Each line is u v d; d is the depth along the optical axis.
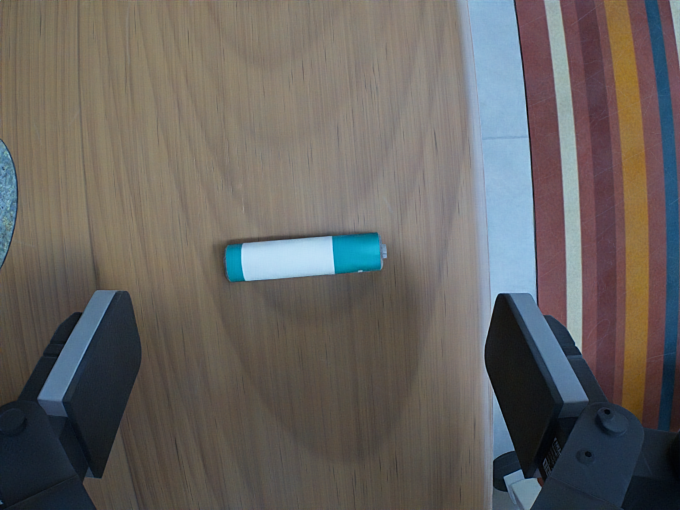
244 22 0.147
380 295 0.156
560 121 0.693
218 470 0.162
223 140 0.151
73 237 0.154
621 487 0.070
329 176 0.152
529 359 0.101
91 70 0.148
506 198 0.709
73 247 0.154
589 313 0.723
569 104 0.690
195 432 0.161
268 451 0.162
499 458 0.738
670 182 0.701
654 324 0.725
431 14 0.147
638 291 0.720
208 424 0.161
